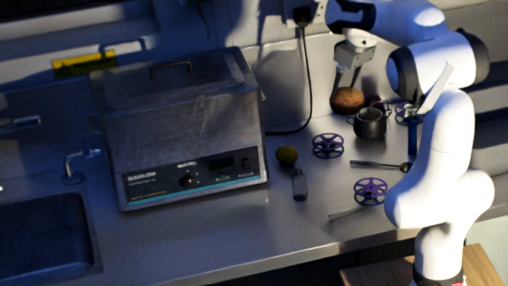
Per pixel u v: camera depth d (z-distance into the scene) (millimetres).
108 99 2690
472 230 2858
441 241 2410
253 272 2655
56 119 2924
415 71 2138
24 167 2978
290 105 3123
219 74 2756
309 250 2668
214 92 2704
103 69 2892
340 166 2958
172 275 2607
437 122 2164
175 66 2803
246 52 2981
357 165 2958
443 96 2160
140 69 2799
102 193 2908
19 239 2959
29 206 2914
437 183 2270
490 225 2867
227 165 2812
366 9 2340
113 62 2889
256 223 2763
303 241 2691
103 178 2967
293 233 2720
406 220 2328
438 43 2165
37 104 2881
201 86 2713
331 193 2855
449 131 2166
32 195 2916
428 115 2180
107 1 2944
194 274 2606
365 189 2808
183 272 2614
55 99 2889
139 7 2963
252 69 3017
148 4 2966
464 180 2349
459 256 2449
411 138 2952
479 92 3038
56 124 2932
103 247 2712
